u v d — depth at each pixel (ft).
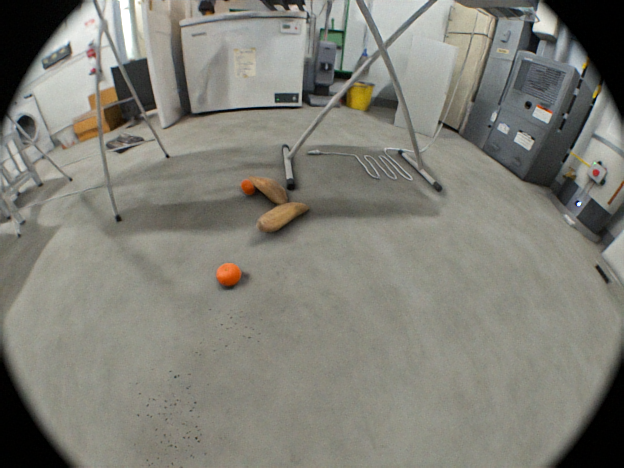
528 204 2.861
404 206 2.222
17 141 1.497
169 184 2.276
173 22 3.098
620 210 1.875
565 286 1.491
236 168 2.580
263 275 1.478
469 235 1.975
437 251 1.765
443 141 4.680
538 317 1.245
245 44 3.775
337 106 5.914
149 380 0.862
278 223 1.656
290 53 4.151
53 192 2.194
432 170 3.078
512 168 3.999
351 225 1.922
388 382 1.005
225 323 1.198
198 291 1.331
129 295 1.217
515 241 1.992
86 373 0.751
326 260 1.615
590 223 2.336
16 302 0.821
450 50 3.089
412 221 2.044
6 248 1.174
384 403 0.920
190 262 1.496
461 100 5.296
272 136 3.516
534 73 2.482
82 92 4.086
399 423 0.835
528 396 0.799
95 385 0.725
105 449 0.487
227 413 0.834
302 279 1.480
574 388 0.703
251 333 1.174
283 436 0.785
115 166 2.737
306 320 1.266
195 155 2.889
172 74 3.914
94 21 2.473
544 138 2.860
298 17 3.459
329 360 1.096
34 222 1.614
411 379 1.011
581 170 2.354
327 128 4.072
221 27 3.304
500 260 1.738
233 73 4.278
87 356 0.828
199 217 1.867
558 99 2.166
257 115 4.706
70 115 4.422
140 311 1.152
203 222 1.822
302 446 0.754
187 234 1.701
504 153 4.161
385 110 6.711
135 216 1.827
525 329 1.180
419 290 1.462
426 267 1.624
